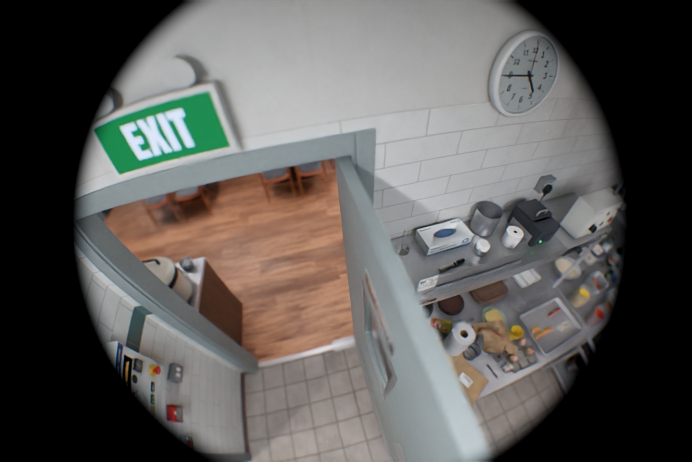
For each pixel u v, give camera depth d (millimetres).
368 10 524
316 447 1729
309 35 535
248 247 3231
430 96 724
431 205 1094
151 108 502
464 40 621
